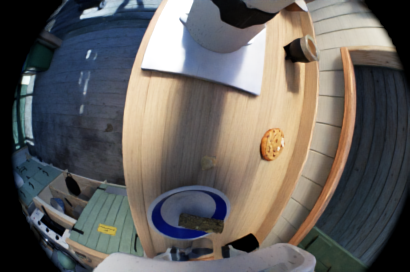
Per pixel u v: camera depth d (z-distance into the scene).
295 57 0.261
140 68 0.194
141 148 0.234
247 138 0.314
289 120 0.358
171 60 0.199
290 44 0.256
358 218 0.307
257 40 0.243
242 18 0.115
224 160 0.306
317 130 0.321
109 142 0.912
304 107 0.362
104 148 0.901
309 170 0.334
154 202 0.196
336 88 0.241
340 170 0.225
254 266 0.064
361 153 0.446
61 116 0.599
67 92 0.584
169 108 0.236
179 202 0.280
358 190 0.405
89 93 0.723
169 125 0.244
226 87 0.264
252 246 0.371
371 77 0.283
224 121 0.282
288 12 0.263
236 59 0.240
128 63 0.811
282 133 0.340
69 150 0.714
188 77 0.233
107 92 0.805
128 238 0.475
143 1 0.602
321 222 0.634
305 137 0.355
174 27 0.179
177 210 0.275
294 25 0.286
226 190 0.334
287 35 0.285
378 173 0.258
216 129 0.280
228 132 0.292
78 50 0.498
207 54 0.218
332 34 0.185
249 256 0.082
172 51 0.194
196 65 0.217
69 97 0.612
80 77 0.624
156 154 0.247
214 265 0.073
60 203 0.368
